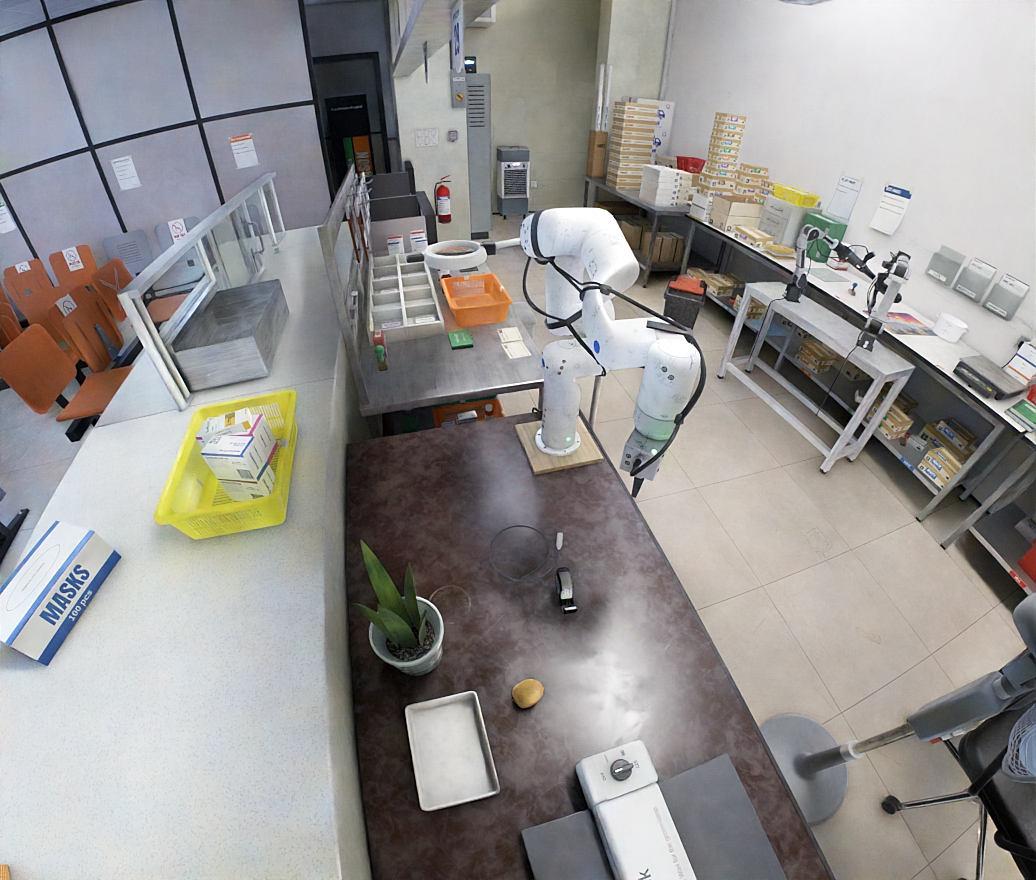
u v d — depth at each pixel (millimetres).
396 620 630
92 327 2091
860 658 1483
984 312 1854
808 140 2642
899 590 1697
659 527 1963
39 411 1670
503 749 682
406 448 1210
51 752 396
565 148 5364
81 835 338
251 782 423
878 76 1969
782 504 2072
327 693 519
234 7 2436
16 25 2203
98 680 478
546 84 4703
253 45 2692
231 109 2982
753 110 3020
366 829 585
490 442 1236
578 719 722
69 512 690
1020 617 544
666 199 3481
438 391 1288
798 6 2249
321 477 788
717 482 2174
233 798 407
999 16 1228
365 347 1471
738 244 2905
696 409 2609
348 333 1068
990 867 881
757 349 2798
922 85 1750
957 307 2001
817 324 2062
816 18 2171
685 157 3737
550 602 892
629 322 622
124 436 858
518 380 1337
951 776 1118
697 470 2231
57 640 497
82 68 2273
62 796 363
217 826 381
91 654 503
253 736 463
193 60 2599
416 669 723
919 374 2341
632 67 3795
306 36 2773
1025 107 1315
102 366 2176
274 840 381
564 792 632
